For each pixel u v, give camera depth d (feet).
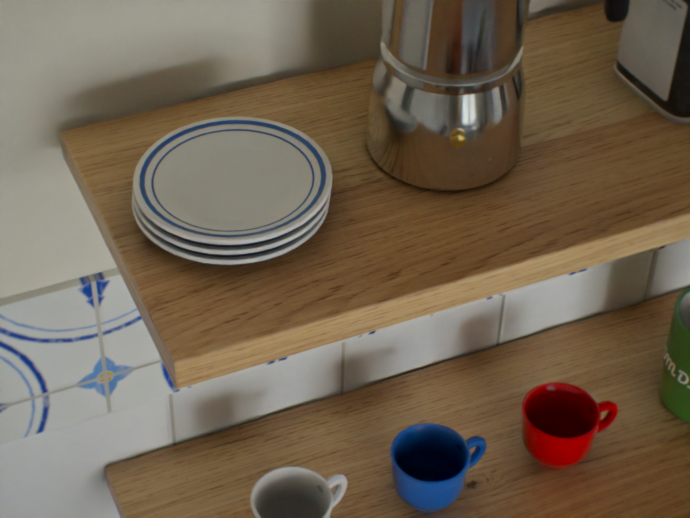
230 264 2.862
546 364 4.219
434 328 4.126
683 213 2.993
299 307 2.775
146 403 3.845
